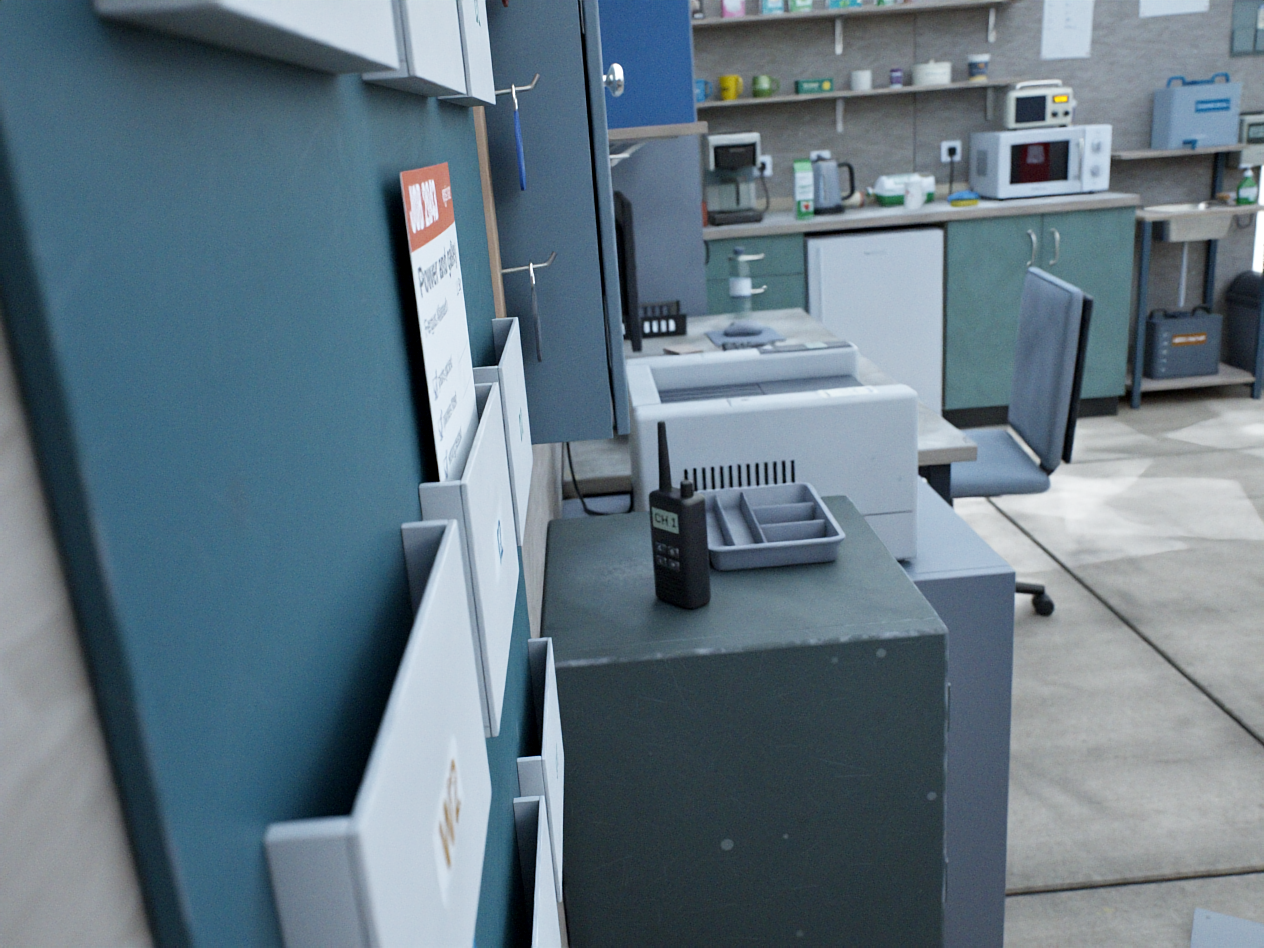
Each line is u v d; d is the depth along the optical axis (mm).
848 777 1055
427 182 435
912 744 1047
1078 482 3933
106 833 156
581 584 1176
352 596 286
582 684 1013
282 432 236
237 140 222
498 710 440
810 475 1486
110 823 158
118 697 154
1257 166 4912
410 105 464
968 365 4555
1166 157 4914
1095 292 4490
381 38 297
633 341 2437
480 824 360
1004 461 2742
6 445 139
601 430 932
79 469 145
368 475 319
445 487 402
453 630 337
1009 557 3335
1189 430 4427
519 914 619
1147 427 4509
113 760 157
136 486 160
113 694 154
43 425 143
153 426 168
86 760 152
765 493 1350
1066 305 2527
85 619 151
